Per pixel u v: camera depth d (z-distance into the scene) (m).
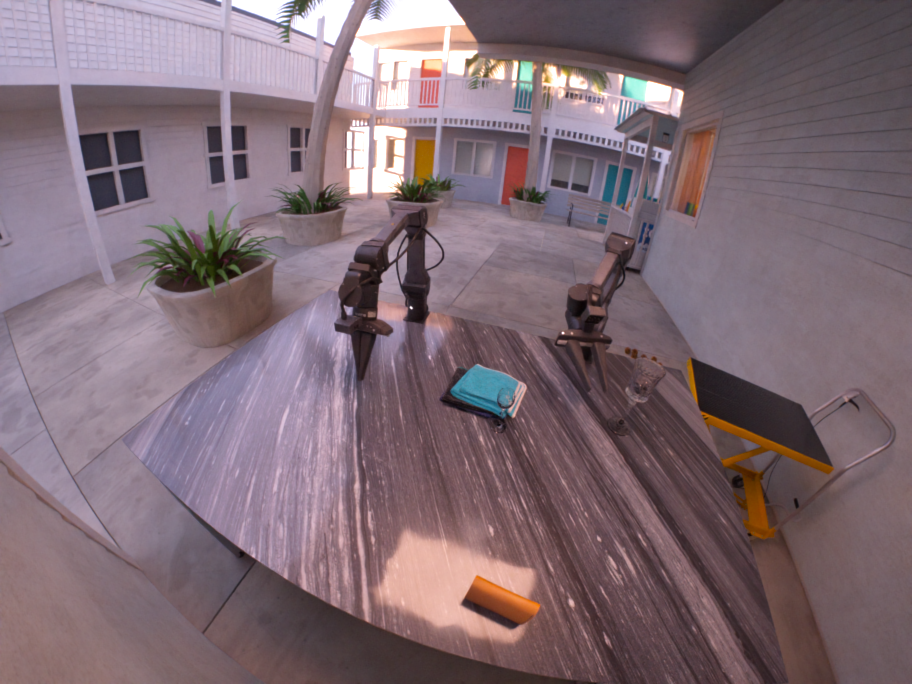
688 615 0.330
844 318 0.912
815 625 0.561
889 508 0.488
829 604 0.554
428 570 0.426
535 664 0.298
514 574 0.427
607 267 0.820
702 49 2.177
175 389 1.569
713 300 2.364
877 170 0.665
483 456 0.649
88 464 0.953
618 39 2.673
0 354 1.335
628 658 0.290
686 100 3.021
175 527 0.889
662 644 0.298
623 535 0.483
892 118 0.529
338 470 0.576
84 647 0.165
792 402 0.995
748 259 1.851
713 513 0.501
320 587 0.373
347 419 0.700
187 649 0.414
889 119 0.545
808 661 0.461
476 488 0.577
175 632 0.449
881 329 0.692
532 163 7.327
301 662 0.623
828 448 0.874
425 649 0.730
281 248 4.231
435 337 1.049
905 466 0.475
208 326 1.878
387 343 0.992
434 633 0.337
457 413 0.756
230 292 1.905
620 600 0.374
